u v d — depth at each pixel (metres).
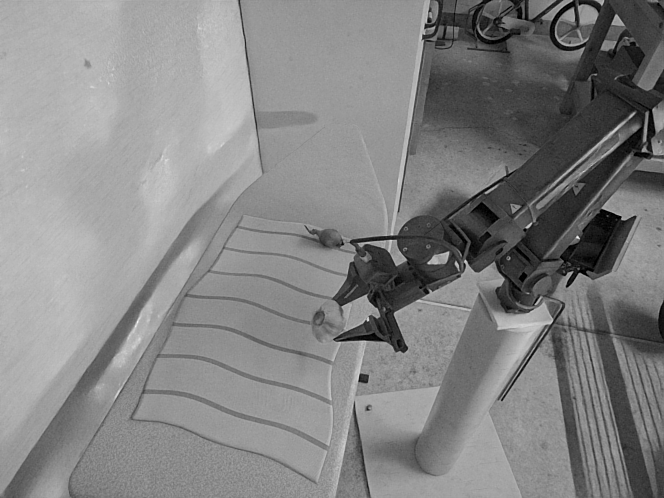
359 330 0.601
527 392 1.553
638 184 2.408
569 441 1.434
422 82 1.803
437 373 1.604
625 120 0.499
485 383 0.901
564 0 3.738
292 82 1.181
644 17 1.994
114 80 0.685
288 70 1.159
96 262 0.713
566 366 1.626
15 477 0.620
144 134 0.783
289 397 0.619
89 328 0.723
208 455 0.564
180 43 0.847
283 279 0.772
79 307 0.691
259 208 0.909
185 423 0.592
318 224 0.874
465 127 2.828
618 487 1.338
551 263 0.672
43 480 0.676
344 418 0.599
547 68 3.465
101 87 0.660
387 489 1.321
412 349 1.675
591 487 1.338
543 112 2.969
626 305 1.825
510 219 0.538
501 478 1.343
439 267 0.545
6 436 0.593
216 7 0.962
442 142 2.701
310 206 0.914
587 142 0.513
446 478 1.343
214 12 0.957
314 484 0.540
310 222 0.879
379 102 1.166
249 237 0.847
